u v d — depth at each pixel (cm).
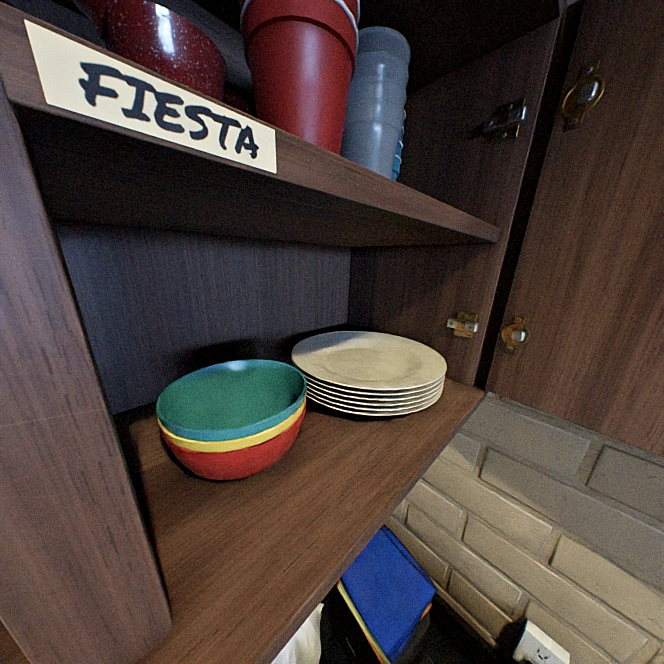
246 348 46.2
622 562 41.4
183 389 27.5
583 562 45.0
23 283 7.5
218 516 21.1
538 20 29.6
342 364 42.6
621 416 30.9
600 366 31.6
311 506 22.2
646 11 24.7
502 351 40.1
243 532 19.9
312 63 17.6
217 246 38.3
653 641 40.5
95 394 9.4
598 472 41.2
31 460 8.6
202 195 14.4
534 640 52.0
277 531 20.1
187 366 39.6
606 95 27.5
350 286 61.8
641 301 28.1
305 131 19.2
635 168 26.8
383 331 57.0
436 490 65.8
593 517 42.8
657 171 25.8
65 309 8.3
